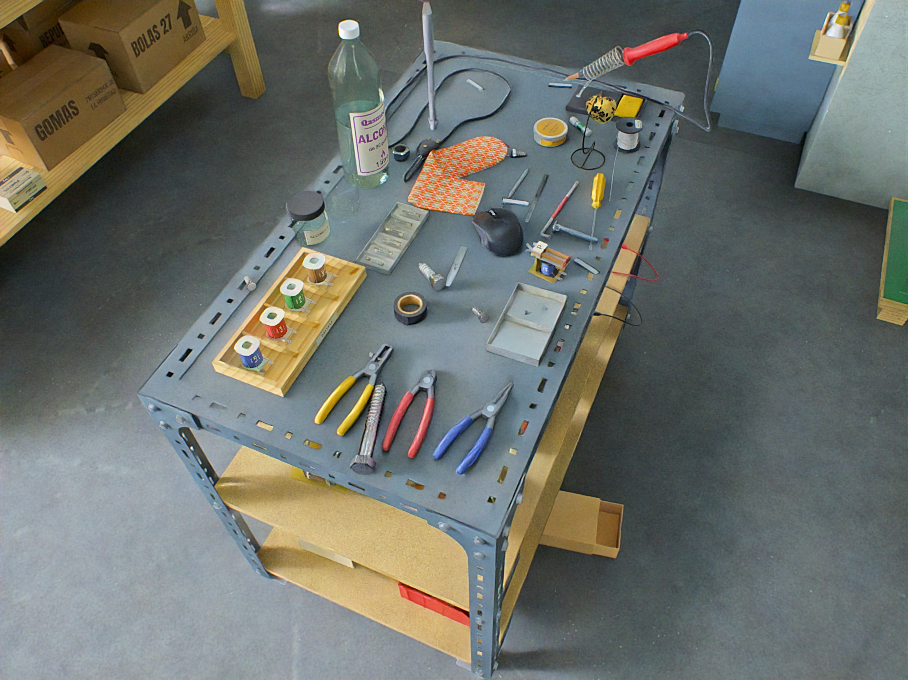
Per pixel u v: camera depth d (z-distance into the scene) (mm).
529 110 1437
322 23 3195
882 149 2246
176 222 2437
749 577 1660
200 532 1761
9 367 2083
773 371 2005
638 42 3035
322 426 1005
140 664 1579
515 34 3099
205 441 1916
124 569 1710
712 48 1261
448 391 1035
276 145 2676
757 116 2578
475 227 1223
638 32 3083
